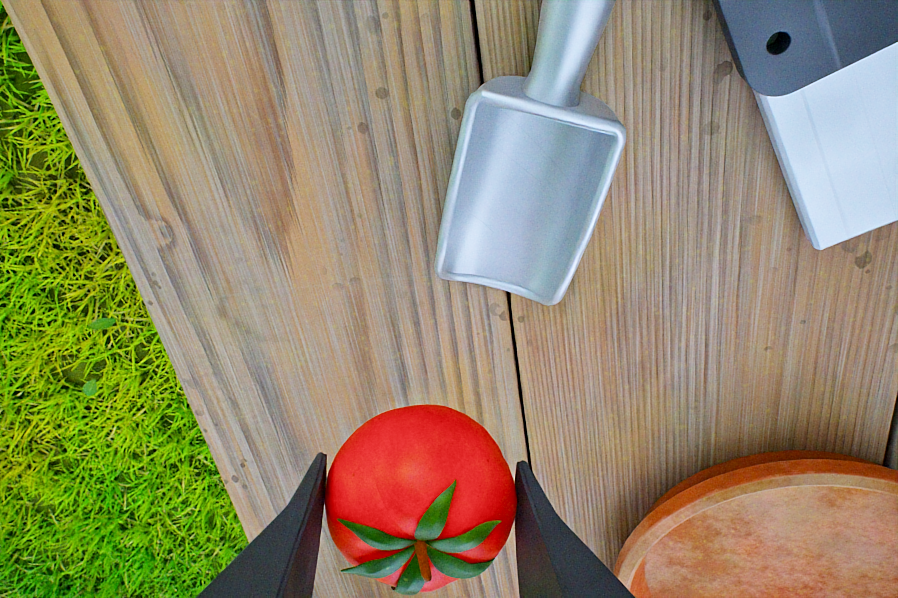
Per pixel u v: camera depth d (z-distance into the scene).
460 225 0.246
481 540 0.203
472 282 0.263
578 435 0.304
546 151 0.235
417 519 0.198
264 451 0.321
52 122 1.041
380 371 0.293
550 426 0.302
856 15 0.191
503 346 0.282
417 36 0.221
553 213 0.243
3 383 1.280
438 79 0.227
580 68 0.200
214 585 0.165
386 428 0.209
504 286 0.262
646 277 0.260
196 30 0.225
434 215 0.253
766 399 0.286
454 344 0.283
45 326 1.221
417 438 0.203
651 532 0.297
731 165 0.236
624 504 0.323
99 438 1.352
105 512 1.493
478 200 0.245
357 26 0.221
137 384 1.276
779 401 0.286
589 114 0.198
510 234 0.253
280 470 0.327
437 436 0.205
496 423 0.303
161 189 0.255
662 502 0.305
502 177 0.242
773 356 0.275
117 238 0.268
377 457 0.203
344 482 0.206
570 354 0.281
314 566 0.209
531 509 0.202
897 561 0.319
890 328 0.265
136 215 0.262
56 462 1.423
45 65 0.235
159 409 1.322
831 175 0.225
